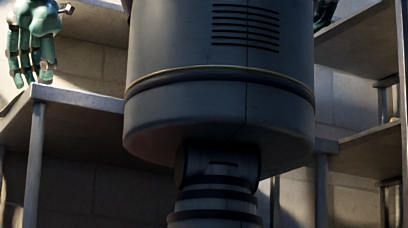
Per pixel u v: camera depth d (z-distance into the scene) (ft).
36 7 6.047
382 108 8.598
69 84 7.451
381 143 6.894
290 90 3.978
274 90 3.925
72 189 7.253
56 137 6.486
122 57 7.730
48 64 6.215
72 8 6.410
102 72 7.618
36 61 6.594
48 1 6.079
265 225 7.980
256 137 4.086
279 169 7.088
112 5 6.817
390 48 7.671
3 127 6.302
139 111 4.122
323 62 8.196
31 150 5.488
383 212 8.324
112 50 7.704
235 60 3.910
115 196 7.403
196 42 3.970
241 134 4.049
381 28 7.219
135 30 4.345
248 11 3.981
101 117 5.833
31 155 5.477
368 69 8.289
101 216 7.313
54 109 5.707
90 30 7.310
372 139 6.615
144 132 4.137
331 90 8.679
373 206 8.588
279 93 3.936
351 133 8.672
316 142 6.359
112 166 7.453
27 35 6.407
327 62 8.187
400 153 7.180
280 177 8.178
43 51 6.185
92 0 6.751
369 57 7.952
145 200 7.516
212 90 3.881
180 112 3.911
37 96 5.495
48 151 6.981
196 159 4.202
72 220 7.192
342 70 8.382
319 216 6.326
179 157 4.344
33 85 5.500
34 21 6.044
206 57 3.932
